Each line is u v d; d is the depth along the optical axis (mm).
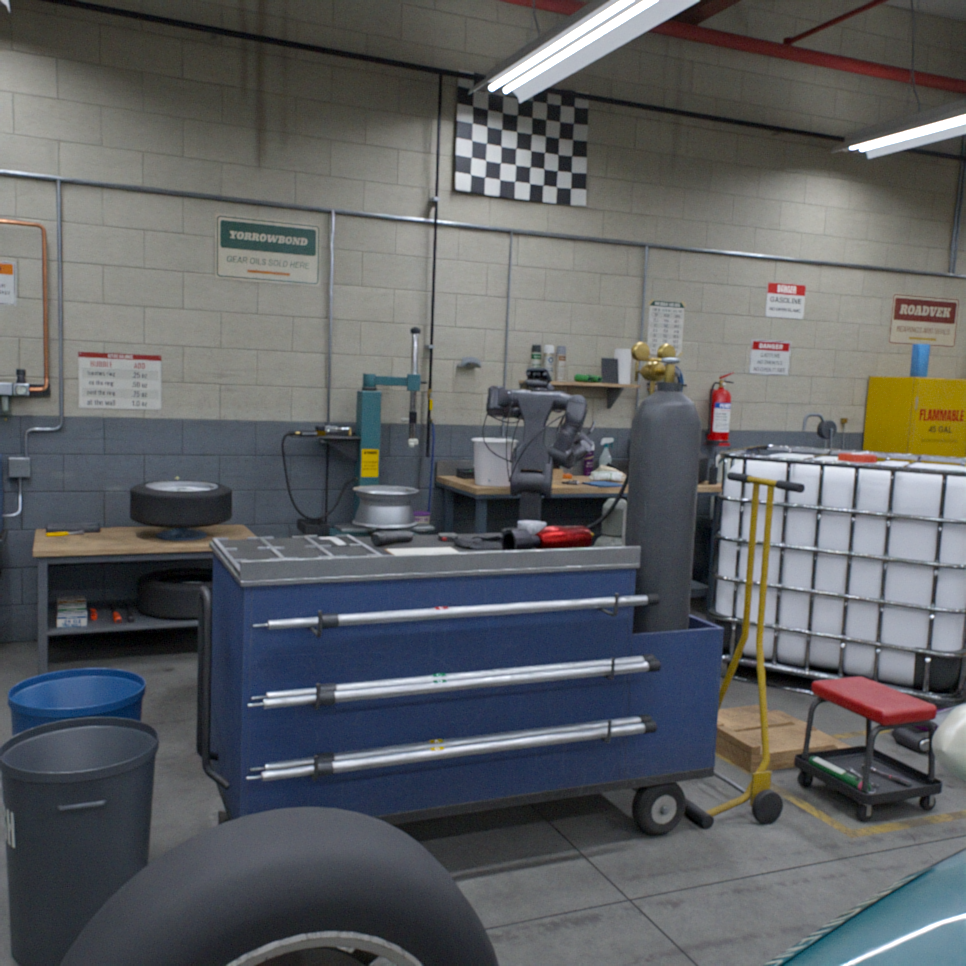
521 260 6148
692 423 3151
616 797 3595
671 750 3242
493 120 5938
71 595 5335
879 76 6790
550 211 6187
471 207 5975
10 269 5034
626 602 3044
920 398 6967
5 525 5166
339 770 2674
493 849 3163
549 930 2719
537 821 3374
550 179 6141
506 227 6082
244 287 5500
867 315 7305
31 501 5201
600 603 3006
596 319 6409
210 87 5309
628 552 3078
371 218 5739
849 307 7229
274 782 2713
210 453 5534
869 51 7016
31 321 5101
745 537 5020
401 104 5730
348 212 5655
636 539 3213
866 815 3483
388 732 2830
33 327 5107
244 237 5466
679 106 6464
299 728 2722
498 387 5238
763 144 6759
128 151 5187
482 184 5951
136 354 5314
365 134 5667
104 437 5304
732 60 6581
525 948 2630
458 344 6047
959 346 7704
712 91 6549
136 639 5386
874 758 3889
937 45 7250
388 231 5788
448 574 2841
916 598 4632
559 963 2571
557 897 2891
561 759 3076
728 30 6541
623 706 3145
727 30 6538
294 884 1002
